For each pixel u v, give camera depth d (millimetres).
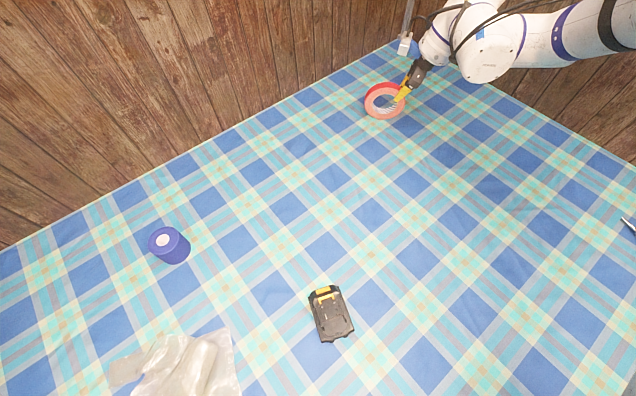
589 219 754
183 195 810
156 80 700
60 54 556
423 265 697
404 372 583
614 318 629
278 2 767
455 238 732
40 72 555
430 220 759
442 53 714
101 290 676
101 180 779
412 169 846
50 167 677
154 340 619
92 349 612
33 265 710
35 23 508
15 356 607
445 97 1006
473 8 598
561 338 611
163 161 865
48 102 593
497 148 883
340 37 991
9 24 489
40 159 652
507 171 838
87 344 617
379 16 1045
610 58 754
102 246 734
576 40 489
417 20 1120
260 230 751
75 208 784
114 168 780
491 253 710
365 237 737
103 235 749
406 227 750
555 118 934
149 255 719
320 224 757
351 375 581
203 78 773
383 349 604
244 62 820
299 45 903
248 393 568
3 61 513
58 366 596
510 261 699
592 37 460
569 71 837
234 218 770
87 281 687
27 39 514
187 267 702
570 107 884
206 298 663
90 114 657
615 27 420
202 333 625
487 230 742
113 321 640
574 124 901
